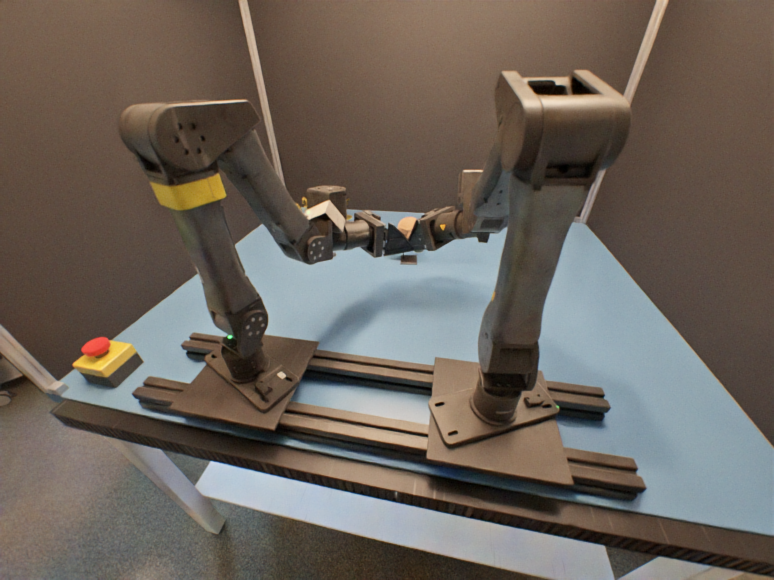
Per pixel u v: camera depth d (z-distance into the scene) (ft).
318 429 1.478
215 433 1.619
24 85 1.613
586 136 0.799
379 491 1.427
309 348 1.899
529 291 1.090
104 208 2.085
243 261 3.149
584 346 2.058
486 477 1.401
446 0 2.862
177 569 3.166
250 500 3.029
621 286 2.623
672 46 2.441
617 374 1.859
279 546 3.321
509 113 0.914
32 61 1.633
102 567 3.179
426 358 2.007
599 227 3.392
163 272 2.596
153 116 0.937
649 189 2.595
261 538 3.383
